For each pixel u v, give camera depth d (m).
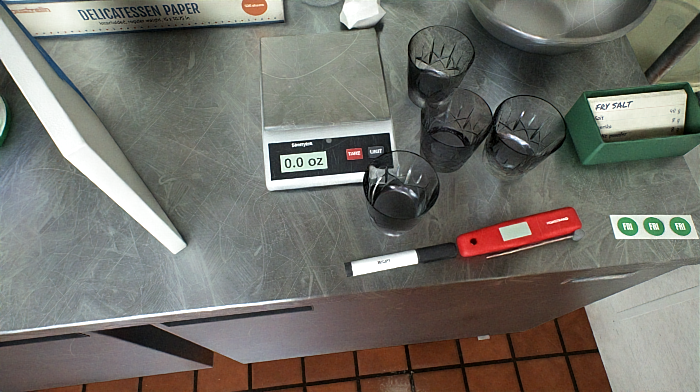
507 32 0.610
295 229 0.571
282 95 0.594
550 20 0.717
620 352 1.250
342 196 0.590
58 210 0.578
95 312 0.527
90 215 0.576
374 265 0.536
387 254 0.559
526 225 0.558
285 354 1.063
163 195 0.588
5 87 0.655
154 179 0.598
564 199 0.592
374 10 0.683
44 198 0.585
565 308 0.886
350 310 0.665
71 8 0.648
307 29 0.707
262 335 0.779
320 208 0.583
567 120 0.636
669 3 0.850
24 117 0.635
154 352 0.809
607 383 1.315
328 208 0.583
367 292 0.541
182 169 0.604
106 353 0.758
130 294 0.536
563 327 1.377
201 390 1.295
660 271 0.651
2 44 0.379
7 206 0.580
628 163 0.615
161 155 0.612
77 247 0.559
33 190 0.589
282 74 0.608
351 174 0.582
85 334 0.604
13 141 0.619
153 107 0.644
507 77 0.672
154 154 0.613
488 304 0.750
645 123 0.603
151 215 0.463
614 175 0.607
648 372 1.148
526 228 0.556
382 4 0.730
